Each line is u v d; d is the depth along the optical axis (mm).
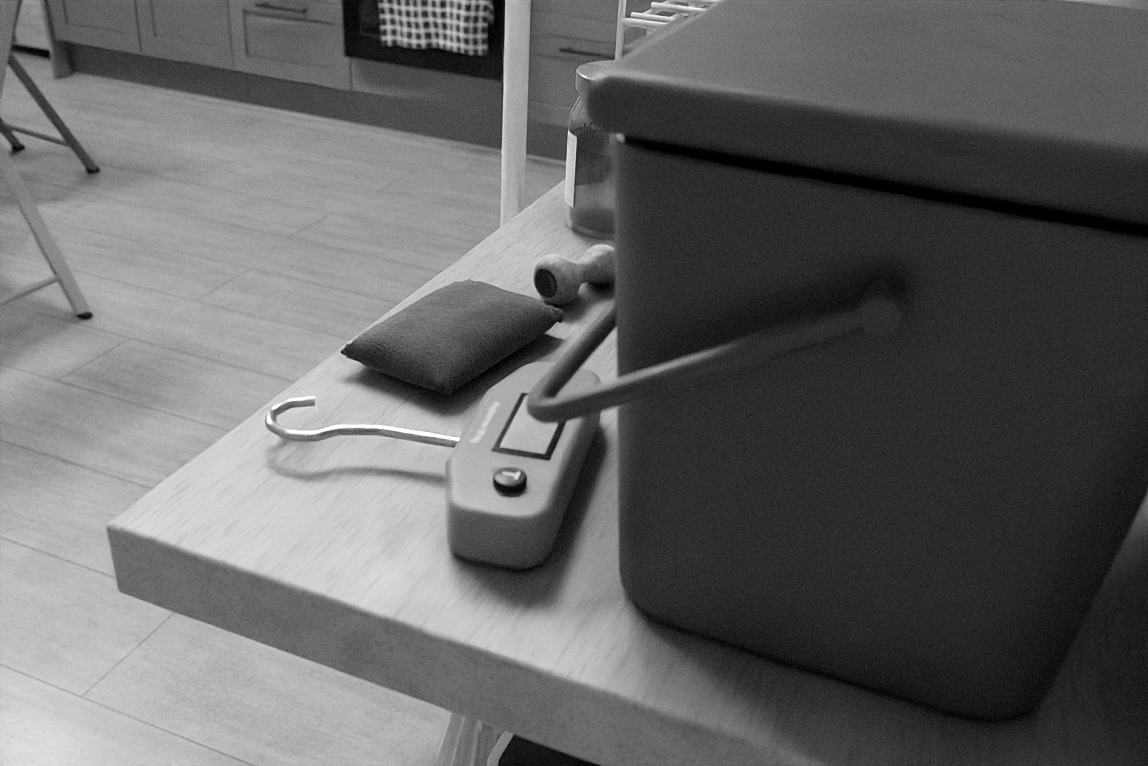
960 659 369
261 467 498
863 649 383
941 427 328
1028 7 444
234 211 3206
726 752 378
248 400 2289
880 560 361
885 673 385
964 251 299
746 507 372
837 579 372
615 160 346
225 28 3939
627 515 406
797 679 399
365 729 1537
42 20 4466
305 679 1613
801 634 391
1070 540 333
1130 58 368
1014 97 313
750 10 406
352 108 3962
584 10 3416
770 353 320
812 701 390
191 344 2488
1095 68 351
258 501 476
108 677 1596
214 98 4173
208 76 4141
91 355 2419
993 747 376
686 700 387
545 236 758
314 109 4026
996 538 340
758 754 373
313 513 470
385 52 3689
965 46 370
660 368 339
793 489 361
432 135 3886
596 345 426
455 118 3821
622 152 334
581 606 427
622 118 317
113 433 2154
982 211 293
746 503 371
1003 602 351
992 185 287
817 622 385
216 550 445
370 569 440
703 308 339
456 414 547
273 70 3941
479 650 404
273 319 2617
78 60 4346
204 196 3299
